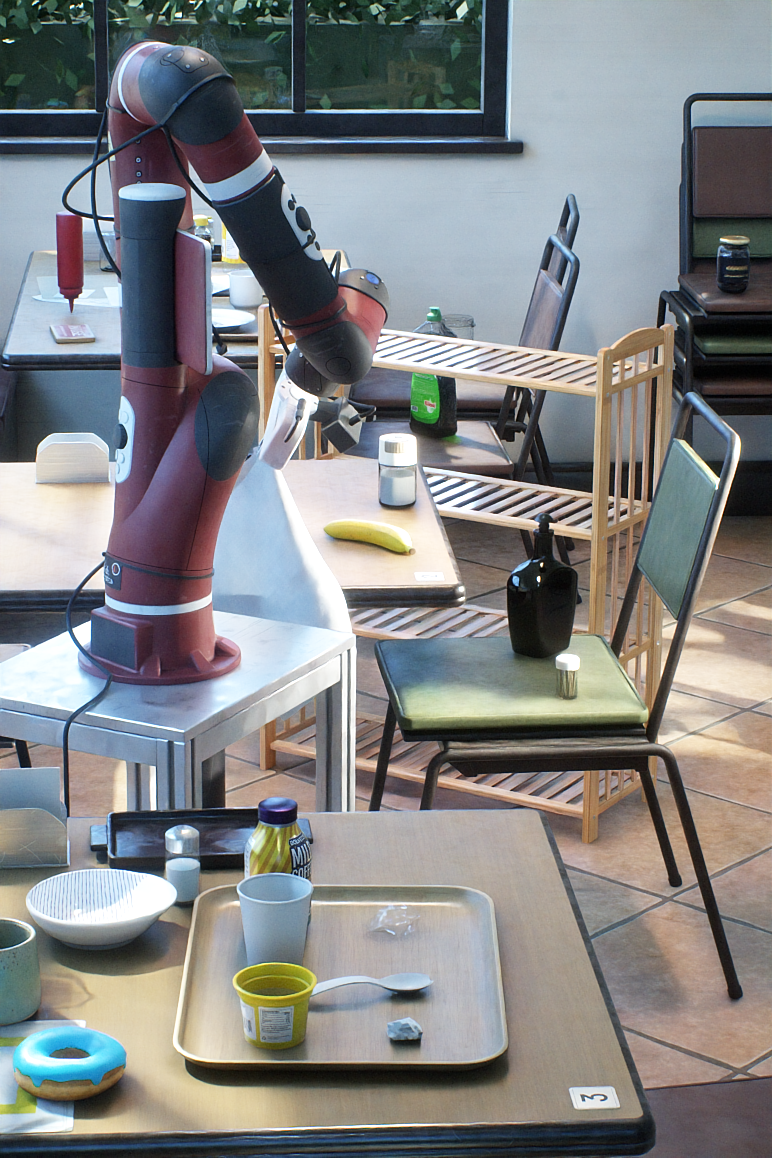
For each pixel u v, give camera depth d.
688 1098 2.933
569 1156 2.357
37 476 4.408
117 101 3.493
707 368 6.385
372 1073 2.437
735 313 6.294
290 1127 2.340
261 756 5.211
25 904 2.790
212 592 3.856
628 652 4.901
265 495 3.834
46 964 2.652
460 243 6.776
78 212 3.529
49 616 6.137
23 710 3.393
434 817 3.030
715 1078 4.008
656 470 4.892
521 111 6.695
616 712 4.151
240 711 3.412
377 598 3.876
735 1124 2.874
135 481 3.434
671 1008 4.232
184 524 3.428
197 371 3.357
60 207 6.676
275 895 2.661
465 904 2.784
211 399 3.436
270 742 5.212
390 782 5.158
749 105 6.733
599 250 6.807
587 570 6.525
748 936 4.495
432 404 5.778
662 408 4.857
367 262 6.772
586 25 6.647
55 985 2.605
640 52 6.676
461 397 6.184
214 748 3.363
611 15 6.645
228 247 6.168
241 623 3.700
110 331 5.585
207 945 2.685
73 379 6.800
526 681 4.273
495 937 2.678
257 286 5.750
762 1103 2.928
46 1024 2.523
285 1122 2.348
